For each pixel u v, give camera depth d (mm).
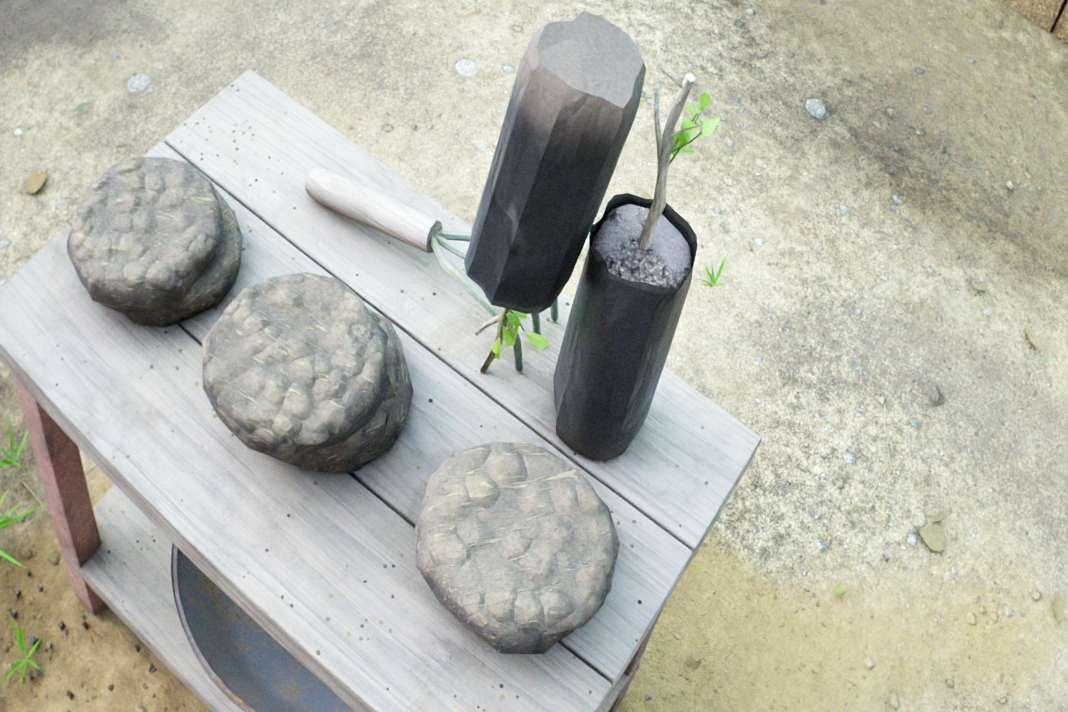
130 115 1704
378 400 877
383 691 837
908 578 1589
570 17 2080
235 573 855
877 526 1624
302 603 858
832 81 2179
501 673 870
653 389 958
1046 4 2484
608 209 895
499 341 950
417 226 1023
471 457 851
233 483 896
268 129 1115
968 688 1512
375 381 869
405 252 1071
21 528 1286
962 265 1981
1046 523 1710
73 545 1146
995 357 1884
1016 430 1804
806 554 1569
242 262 1018
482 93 1912
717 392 1687
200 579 1147
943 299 1922
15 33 1744
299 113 1137
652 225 853
